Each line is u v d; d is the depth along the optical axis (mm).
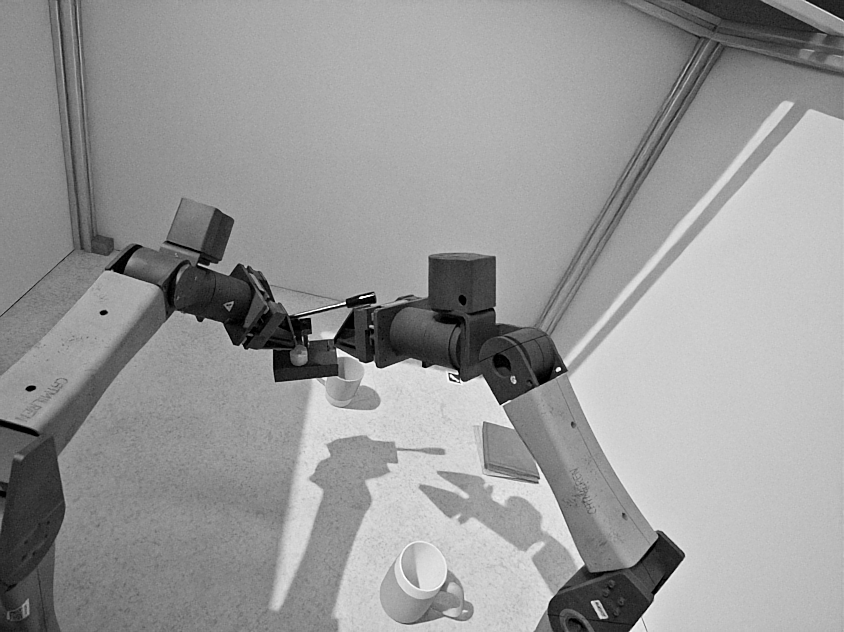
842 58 695
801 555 640
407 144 1121
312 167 1141
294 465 905
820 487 637
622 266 1175
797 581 637
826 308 682
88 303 423
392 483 942
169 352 1026
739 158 894
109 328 413
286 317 648
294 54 995
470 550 879
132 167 1116
